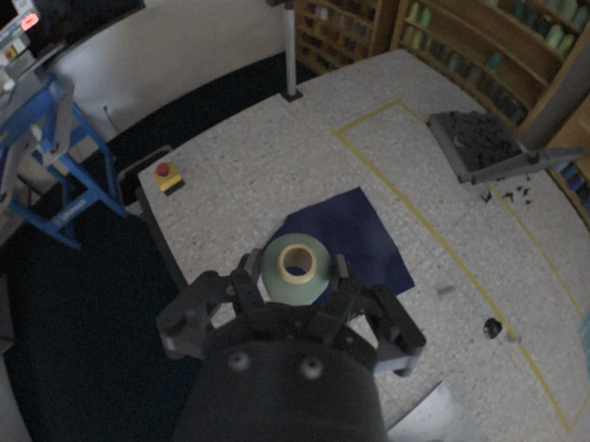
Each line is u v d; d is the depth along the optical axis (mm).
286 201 686
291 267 604
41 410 899
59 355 1122
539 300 541
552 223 647
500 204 679
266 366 70
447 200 685
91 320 1255
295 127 797
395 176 718
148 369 1160
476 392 457
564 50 511
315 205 676
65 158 949
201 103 2003
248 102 1981
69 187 1592
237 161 743
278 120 811
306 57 2202
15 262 1353
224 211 676
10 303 1227
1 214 1242
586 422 304
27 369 1021
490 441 376
